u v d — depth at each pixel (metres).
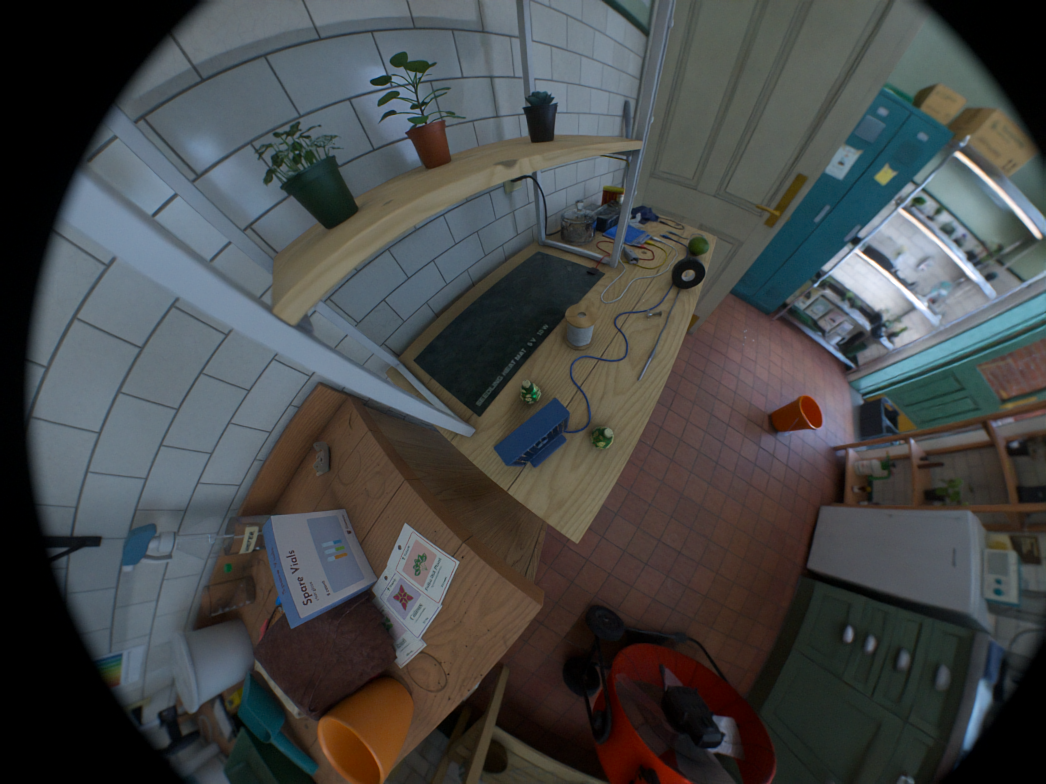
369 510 0.251
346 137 0.121
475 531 0.292
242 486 0.180
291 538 0.141
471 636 0.181
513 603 0.202
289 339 0.066
